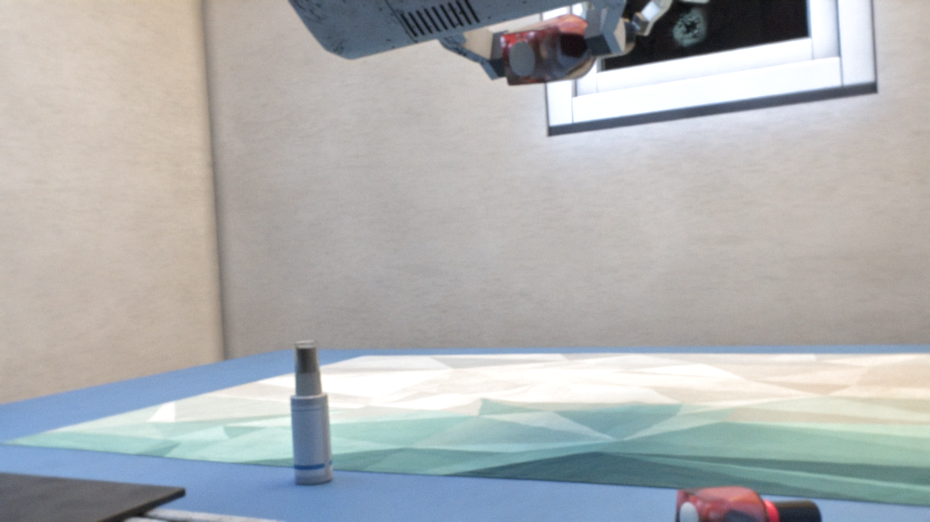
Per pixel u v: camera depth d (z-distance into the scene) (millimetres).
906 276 1395
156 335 1882
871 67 1418
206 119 2059
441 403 973
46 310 1641
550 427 803
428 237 1800
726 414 814
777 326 1488
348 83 1881
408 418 894
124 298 1809
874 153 1411
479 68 1734
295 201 1957
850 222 1430
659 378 1062
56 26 1697
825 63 1450
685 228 1555
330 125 1906
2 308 1561
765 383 977
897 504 518
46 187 1656
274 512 581
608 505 549
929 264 1380
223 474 700
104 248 1770
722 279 1528
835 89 1445
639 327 1599
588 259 1641
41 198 1645
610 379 1078
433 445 756
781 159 1477
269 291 2000
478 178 1743
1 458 827
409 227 1821
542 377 1132
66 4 1721
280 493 629
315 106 1923
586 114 1644
